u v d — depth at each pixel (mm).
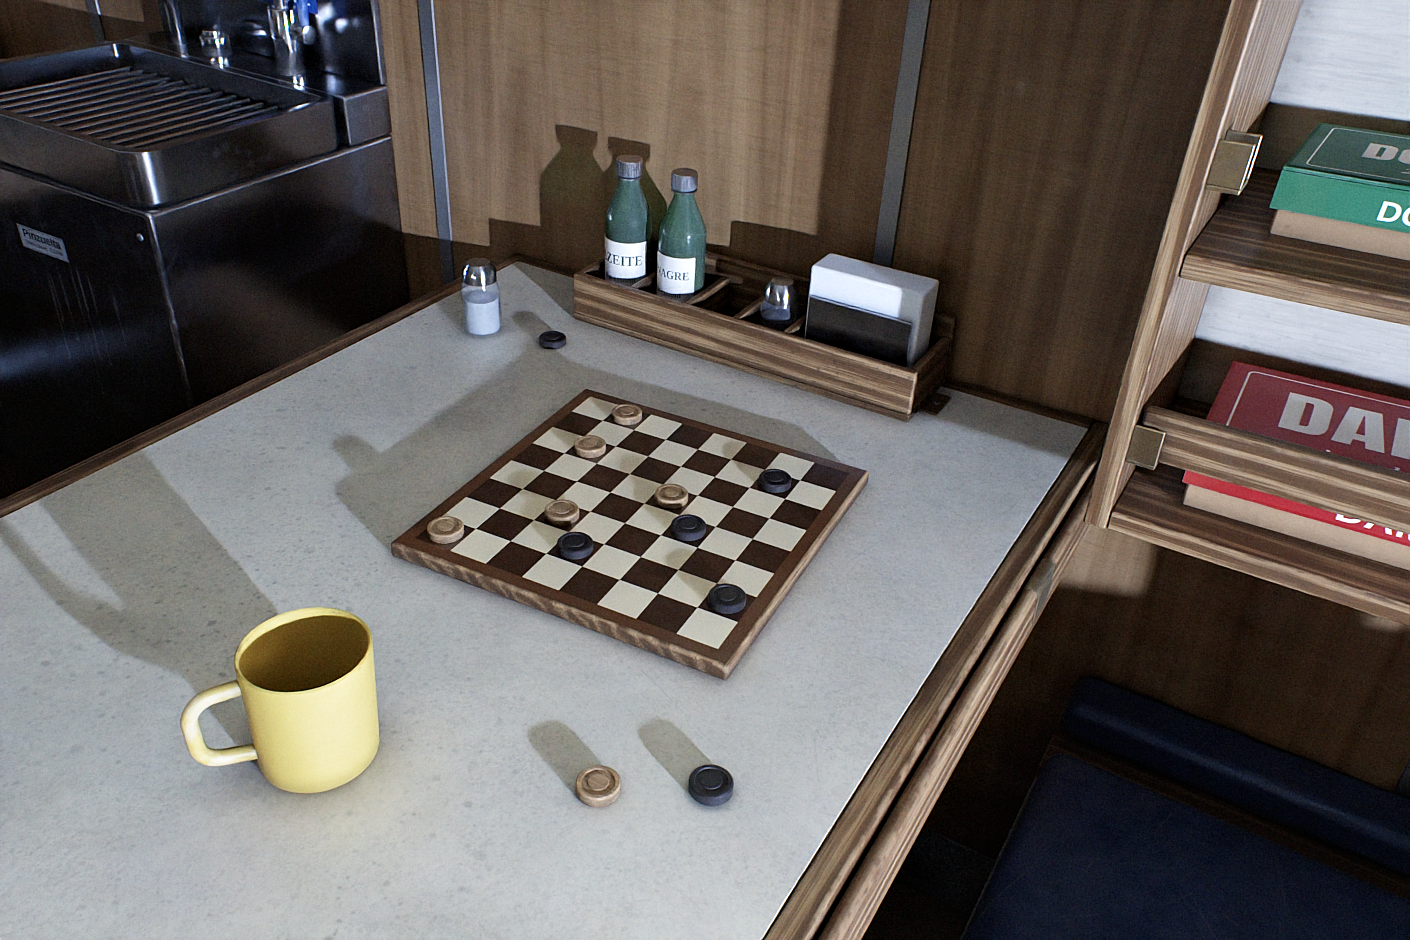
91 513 1003
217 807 751
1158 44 1030
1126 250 1118
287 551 969
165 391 1396
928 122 1160
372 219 1540
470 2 1378
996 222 1169
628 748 802
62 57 1528
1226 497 967
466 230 1539
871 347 1192
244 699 730
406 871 715
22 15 1806
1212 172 827
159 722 809
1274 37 886
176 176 1278
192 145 1283
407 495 1042
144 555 959
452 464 1086
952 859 1585
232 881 707
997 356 1231
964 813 1539
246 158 1346
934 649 899
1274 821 1229
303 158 1415
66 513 1002
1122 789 1193
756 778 784
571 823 748
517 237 1499
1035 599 973
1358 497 880
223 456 1083
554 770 783
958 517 1047
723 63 1246
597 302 1321
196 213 1312
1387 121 968
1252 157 834
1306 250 869
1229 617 1229
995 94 1116
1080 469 1122
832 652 891
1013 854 1123
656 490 1024
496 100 1421
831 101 1202
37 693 829
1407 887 1181
